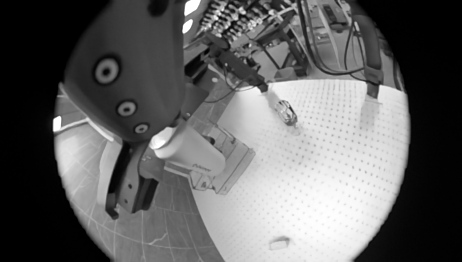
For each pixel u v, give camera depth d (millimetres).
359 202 88
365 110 159
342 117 236
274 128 452
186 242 265
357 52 532
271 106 528
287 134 388
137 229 176
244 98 778
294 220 209
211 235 368
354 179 136
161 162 104
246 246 241
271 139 437
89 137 267
